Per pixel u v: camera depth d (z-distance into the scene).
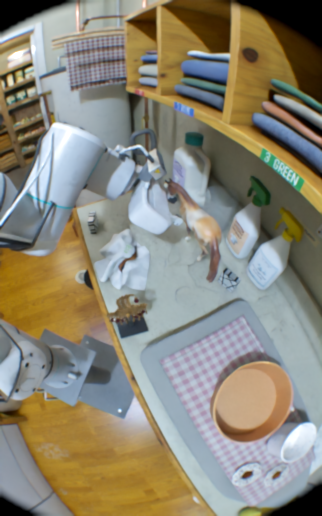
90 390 1.167
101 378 1.000
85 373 0.606
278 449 0.223
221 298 0.586
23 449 0.758
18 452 0.685
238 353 0.417
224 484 0.225
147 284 0.614
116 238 0.620
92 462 0.853
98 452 0.909
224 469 0.254
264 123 0.194
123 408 1.107
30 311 1.478
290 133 0.168
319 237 0.404
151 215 0.379
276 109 0.170
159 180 0.486
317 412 0.348
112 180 0.366
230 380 0.377
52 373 0.474
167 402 0.365
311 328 0.477
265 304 0.570
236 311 0.476
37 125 2.614
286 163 0.177
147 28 0.271
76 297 1.558
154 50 0.323
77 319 1.461
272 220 0.560
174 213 0.772
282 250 0.461
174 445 0.362
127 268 0.592
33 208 0.254
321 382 0.404
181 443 0.365
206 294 0.594
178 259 0.660
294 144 0.171
